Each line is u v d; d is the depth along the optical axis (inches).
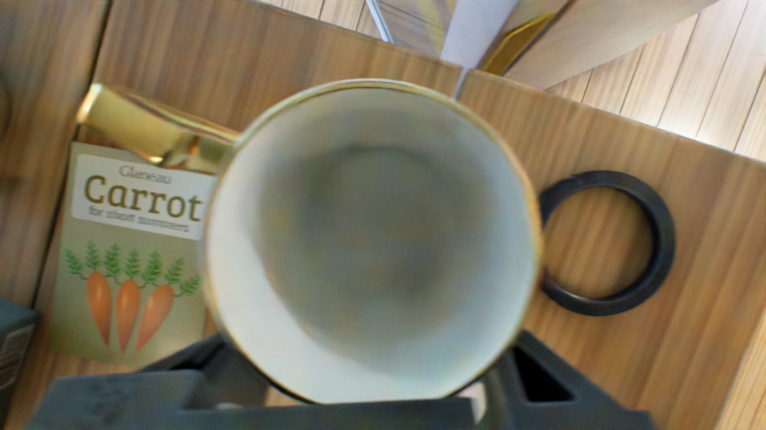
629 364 9.17
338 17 37.31
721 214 8.86
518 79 20.31
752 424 38.39
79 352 9.59
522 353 4.82
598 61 31.74
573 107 8.82
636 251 8.99
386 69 8.91
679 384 9.16
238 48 9.01
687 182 8.84
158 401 3.46
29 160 9.38
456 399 3.29
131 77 9.15
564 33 13.27
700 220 8.89
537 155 8.93
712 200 8.85
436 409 3.24
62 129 9.29
